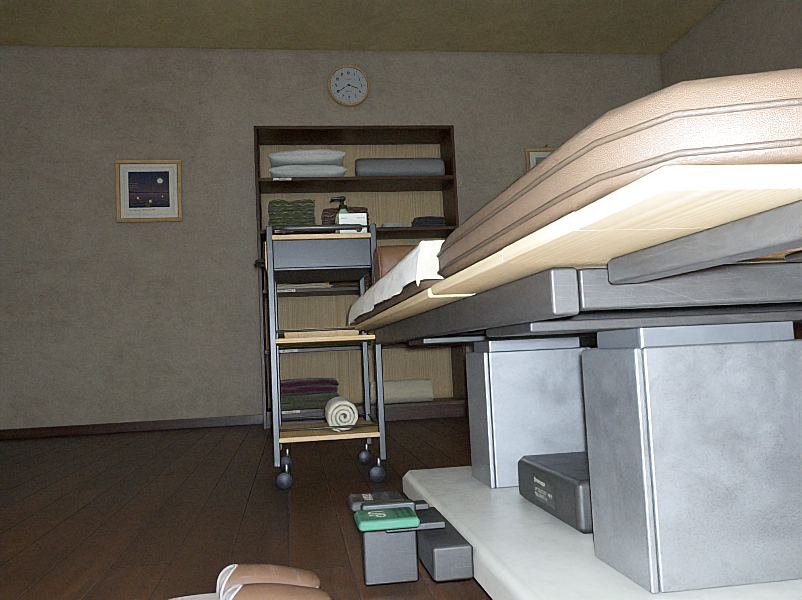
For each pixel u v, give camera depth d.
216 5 4.240
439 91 5.020
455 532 1.223
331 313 4.778
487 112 5.056
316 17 4.449
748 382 0.917
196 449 3.459
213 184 4.750
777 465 0.913
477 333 1.708
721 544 0.894
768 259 0.755
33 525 1.938
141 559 1.547
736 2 4.377
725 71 4.511
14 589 1.377
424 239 4.907
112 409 4.548
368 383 2.775
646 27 4.815
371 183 4.637
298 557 1.504
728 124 0.400
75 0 4.104
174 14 4.325
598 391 1.008
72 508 2.147
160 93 4.749
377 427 2.478
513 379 1.614
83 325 4.564
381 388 2.349
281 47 4.855
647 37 4.975
